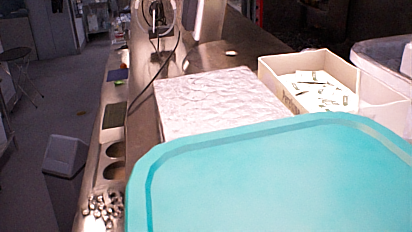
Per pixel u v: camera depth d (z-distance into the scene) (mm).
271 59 590
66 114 5114
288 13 4950
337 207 161
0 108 5076
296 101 439
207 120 417
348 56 3712
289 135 220
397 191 168
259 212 161
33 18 7312
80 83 6218
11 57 5015
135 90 805
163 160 202
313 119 231
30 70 7053
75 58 7604
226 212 163
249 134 220
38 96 5796
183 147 211
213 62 729
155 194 177
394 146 198
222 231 152
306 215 158
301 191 173
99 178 2193
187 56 775
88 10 9746
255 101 456
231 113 429
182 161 202
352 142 209
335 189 172
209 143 214
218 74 551
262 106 442
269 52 768
